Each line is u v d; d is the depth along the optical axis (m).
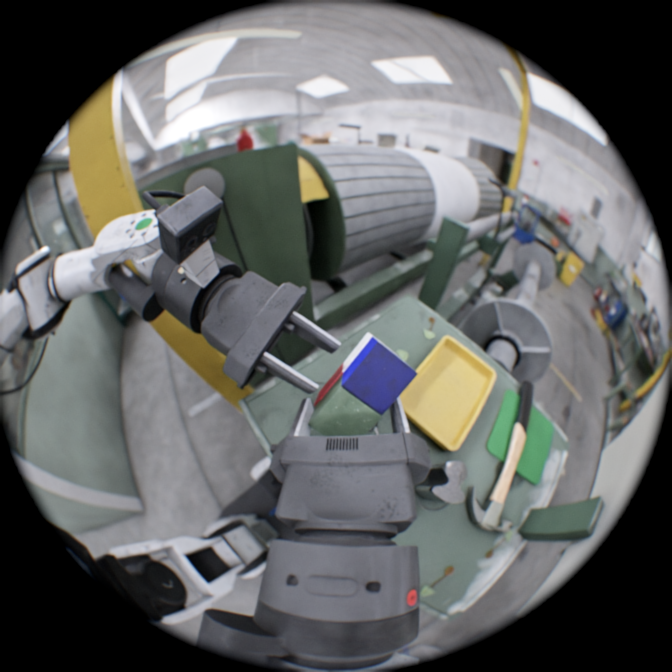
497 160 5.739
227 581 0.164
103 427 0.785
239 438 1.117
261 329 0.177
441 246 0.703
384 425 0.325
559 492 0.571
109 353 1.276
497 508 0.183
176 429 1.109
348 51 1.677
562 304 1.944
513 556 0.111
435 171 1.208
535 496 0.182
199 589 0.115
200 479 0.918
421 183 1.145
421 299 0.943
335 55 1.946
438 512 0.220
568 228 2.657
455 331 0.451
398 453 0.115
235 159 0.431
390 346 0.428
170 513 0.716
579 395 1.040
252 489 0.799
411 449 0.116
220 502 0.843
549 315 1.771
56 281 0.090
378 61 2.016
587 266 2.555
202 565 0.187
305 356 1.503
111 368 1.227
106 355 1.211
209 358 0.486
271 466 0.129
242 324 0.175
